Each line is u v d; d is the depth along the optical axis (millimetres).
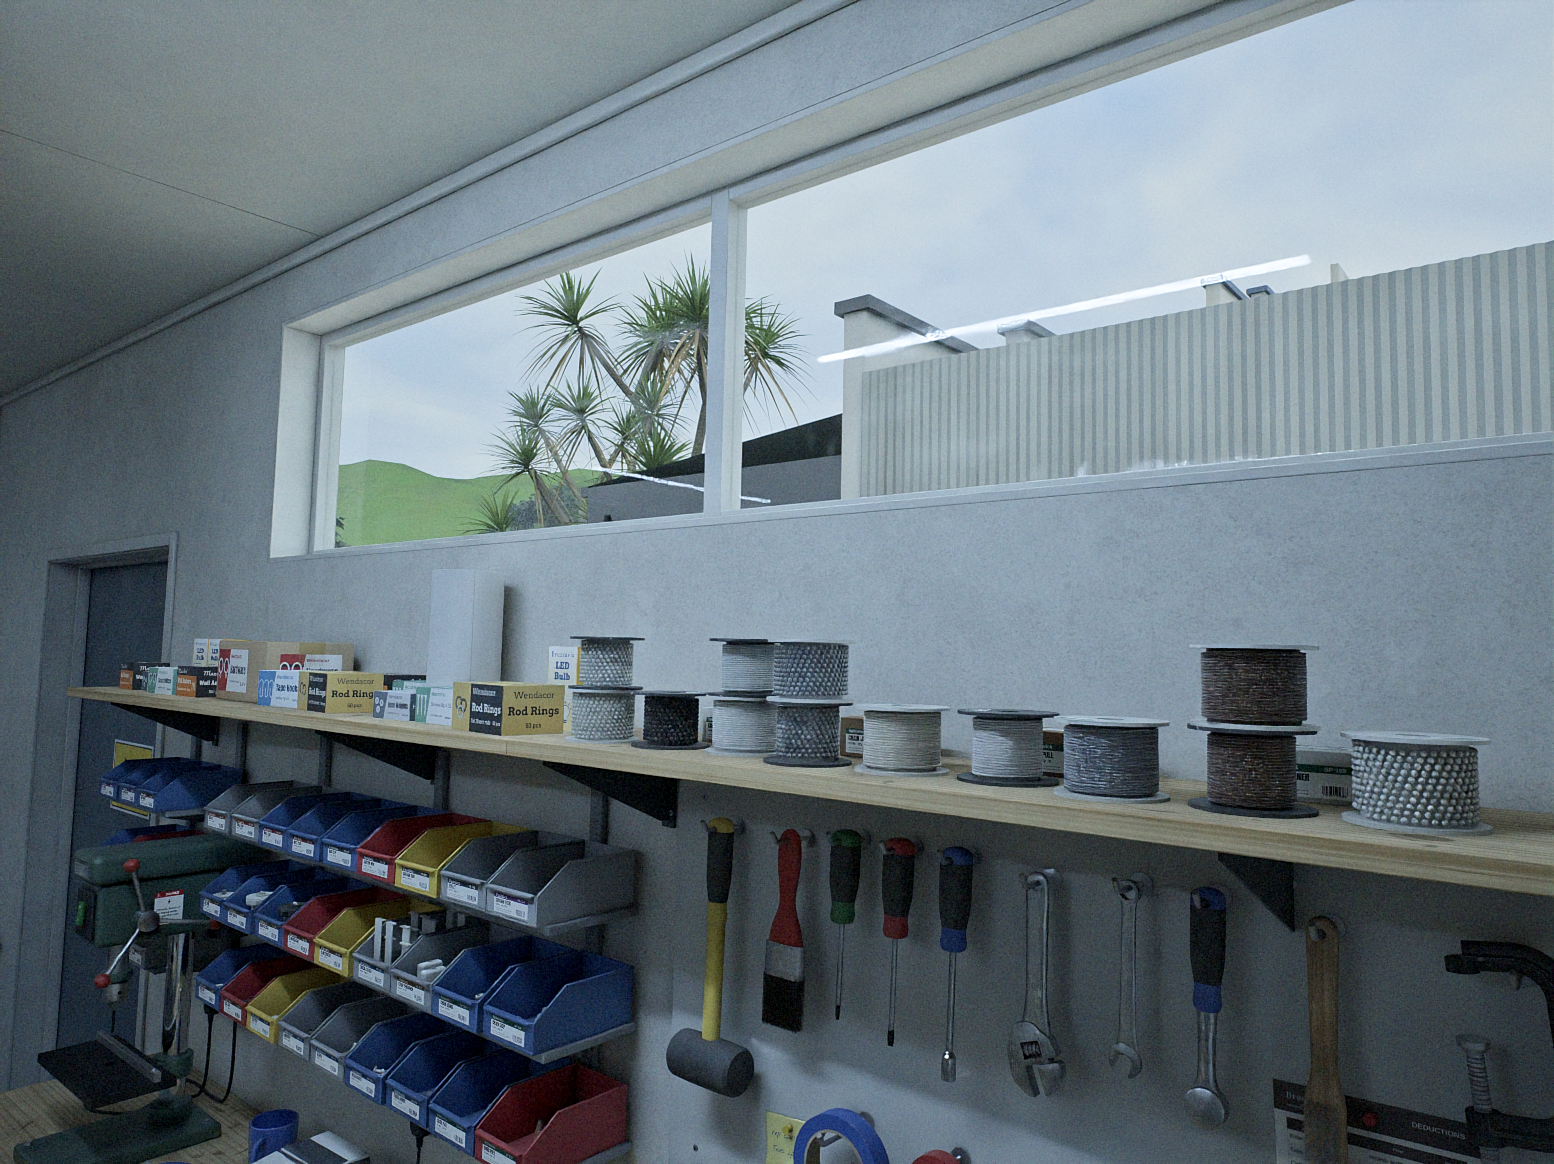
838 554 1253
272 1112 1874
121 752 3010
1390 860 639
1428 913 826
